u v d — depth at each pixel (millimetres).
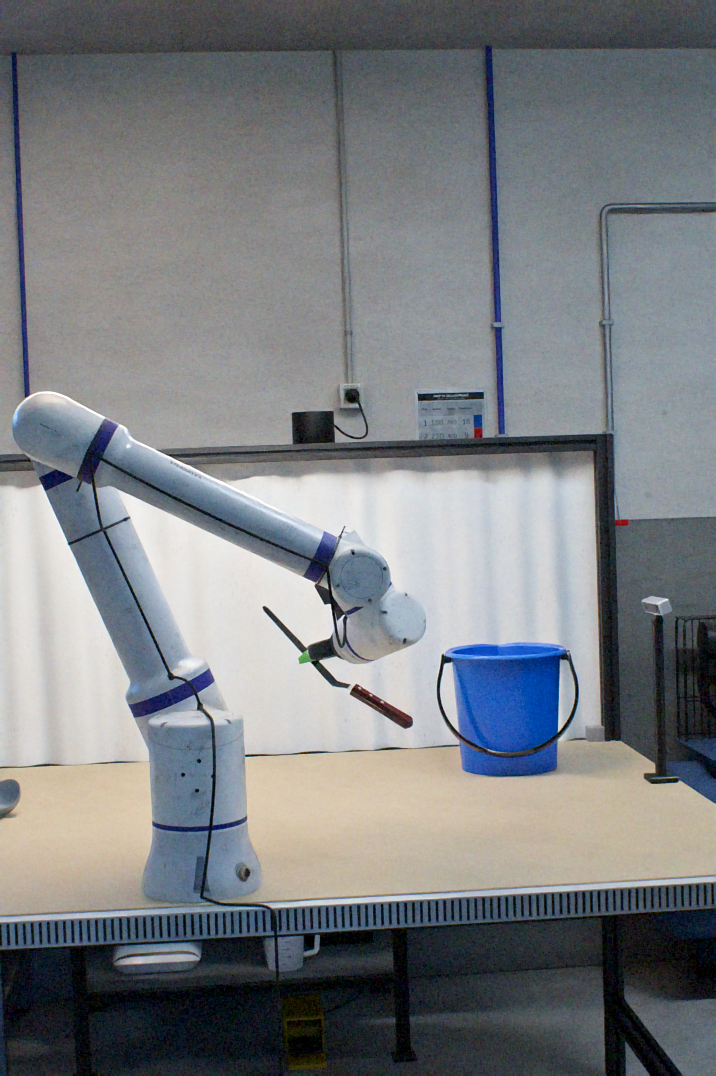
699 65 4703
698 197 4719
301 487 3797
